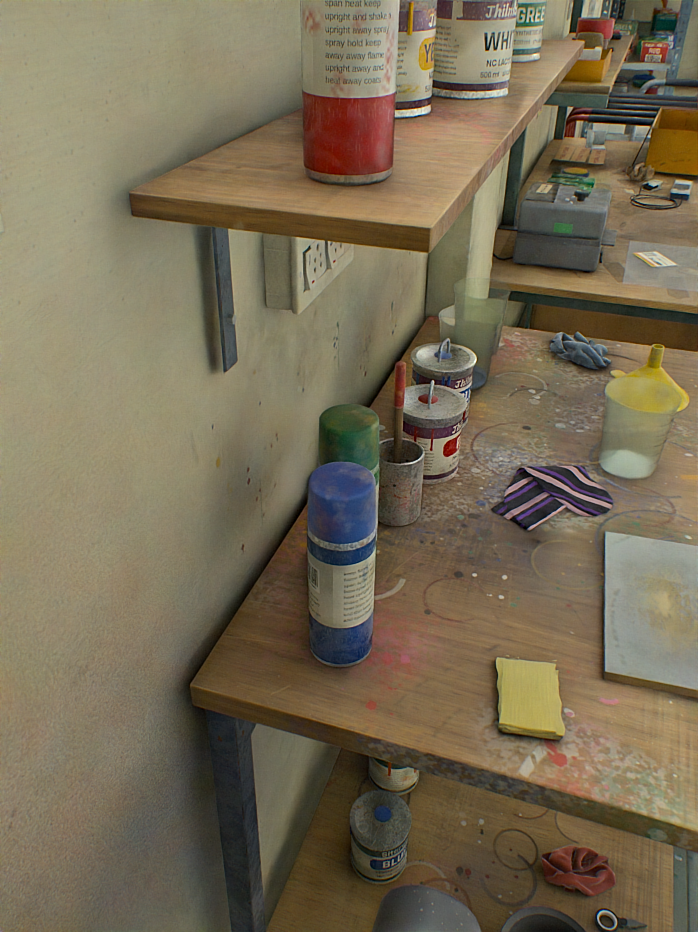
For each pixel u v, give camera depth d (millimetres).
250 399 899
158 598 777
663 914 1304
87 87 546
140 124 610
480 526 1067
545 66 1091
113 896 806
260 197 576
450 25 861
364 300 1247
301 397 1056
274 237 848
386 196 582
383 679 850
